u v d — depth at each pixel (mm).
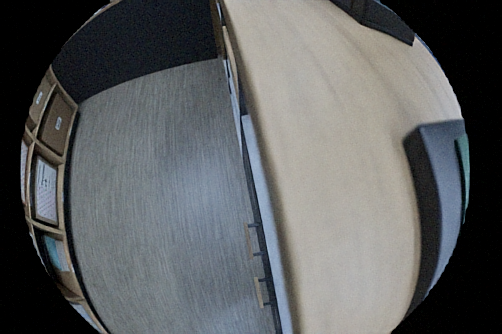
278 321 448
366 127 91
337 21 127
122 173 1057
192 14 750
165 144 1103
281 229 87
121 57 885
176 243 944
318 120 92
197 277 892
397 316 56
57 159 885
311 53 108
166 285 873
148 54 946
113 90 1261
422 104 99
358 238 76
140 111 1180
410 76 108
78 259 880
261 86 99
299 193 82
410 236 74
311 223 79
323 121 92
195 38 928
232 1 137
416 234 74
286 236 79
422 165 73
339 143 89
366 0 84
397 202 80
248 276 894
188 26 829
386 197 81
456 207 52
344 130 91
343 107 95
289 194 82
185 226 970
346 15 136
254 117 111
